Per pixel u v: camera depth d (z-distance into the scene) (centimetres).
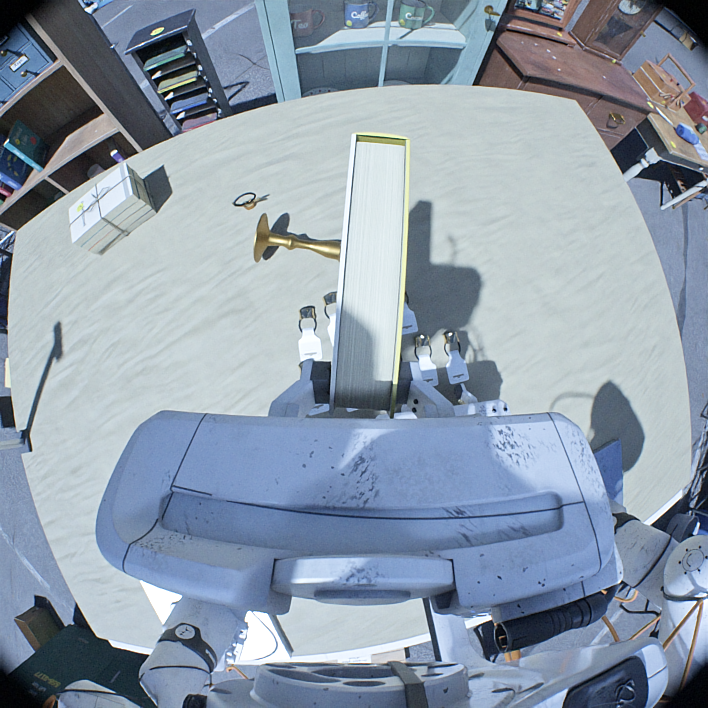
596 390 53.1
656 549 26.4
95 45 38.6
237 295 53.4
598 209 56.9
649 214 145.5
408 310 53.3
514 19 56.2
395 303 14.5
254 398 51.9
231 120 57.0
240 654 44.3
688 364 136.6
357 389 14.7
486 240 55.1
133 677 93.4
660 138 71.2
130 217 50.3
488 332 53.6
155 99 146.2
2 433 124.3
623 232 56.6
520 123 58.5
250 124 56.9
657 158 81.0
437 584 6.7
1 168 47.6
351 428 11.4
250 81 147.0
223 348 52.5
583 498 8.3
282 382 52.2
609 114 71.0
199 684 27.3
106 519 7.1
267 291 53.5
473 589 6.6
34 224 54.5
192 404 51.6
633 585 26.7
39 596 112.7
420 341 51.8
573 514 7.9
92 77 42.4
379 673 6.6
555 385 53.0
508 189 56.4
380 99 58.0
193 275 53.6
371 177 14.2
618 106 65.2
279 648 45.6
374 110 57.6
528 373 53.1
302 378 14.9
